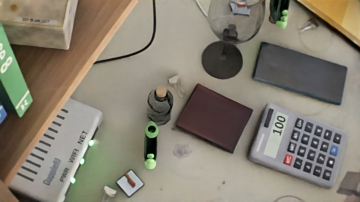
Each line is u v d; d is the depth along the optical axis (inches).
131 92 38.76
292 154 37.14
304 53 40.59
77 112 36.78
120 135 37.63
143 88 38.91
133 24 40.63
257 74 39.37
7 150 20.26
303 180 37.21
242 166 37.34
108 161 36.95
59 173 35.26
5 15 20.44
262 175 37.19
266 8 41.74
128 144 37.44
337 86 39.41
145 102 38.56
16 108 19.91
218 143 37.23
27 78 21.30
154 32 36.98
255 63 40.07
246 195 36.65
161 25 40.72
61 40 21.08
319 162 37.04
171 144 37.61
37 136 20.72
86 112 36.81
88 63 21.85
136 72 39.31
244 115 38.03
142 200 36.16
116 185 36.41
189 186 36.66
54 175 35.20
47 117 20.81
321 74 39.67
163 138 37.72
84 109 36.88
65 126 36.39
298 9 41.89
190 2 41.54
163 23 40.79
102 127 37.75
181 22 40.90
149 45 38.50
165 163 37.12
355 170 37.64
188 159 37.31
